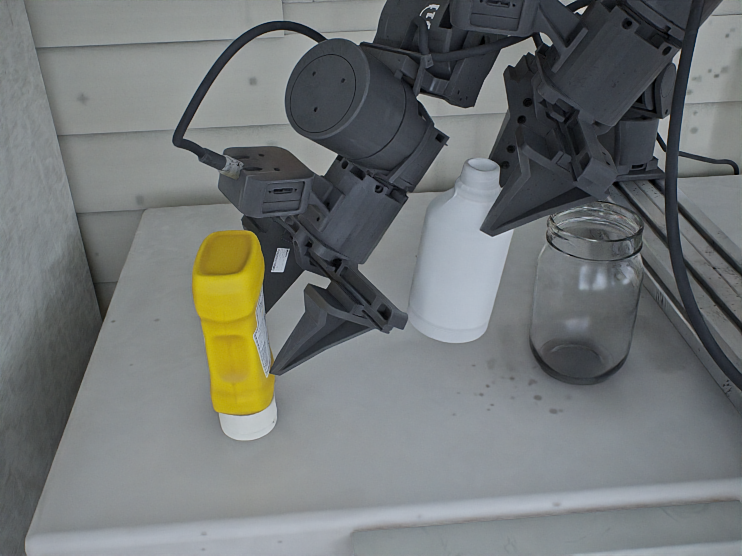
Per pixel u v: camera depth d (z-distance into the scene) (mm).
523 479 530
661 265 690
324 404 599
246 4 860
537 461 544
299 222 532
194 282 487
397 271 763
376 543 502
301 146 955
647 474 531
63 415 827
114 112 909
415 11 506
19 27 771
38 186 796
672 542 498
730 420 575
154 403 604
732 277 665
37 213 788
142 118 915
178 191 967
